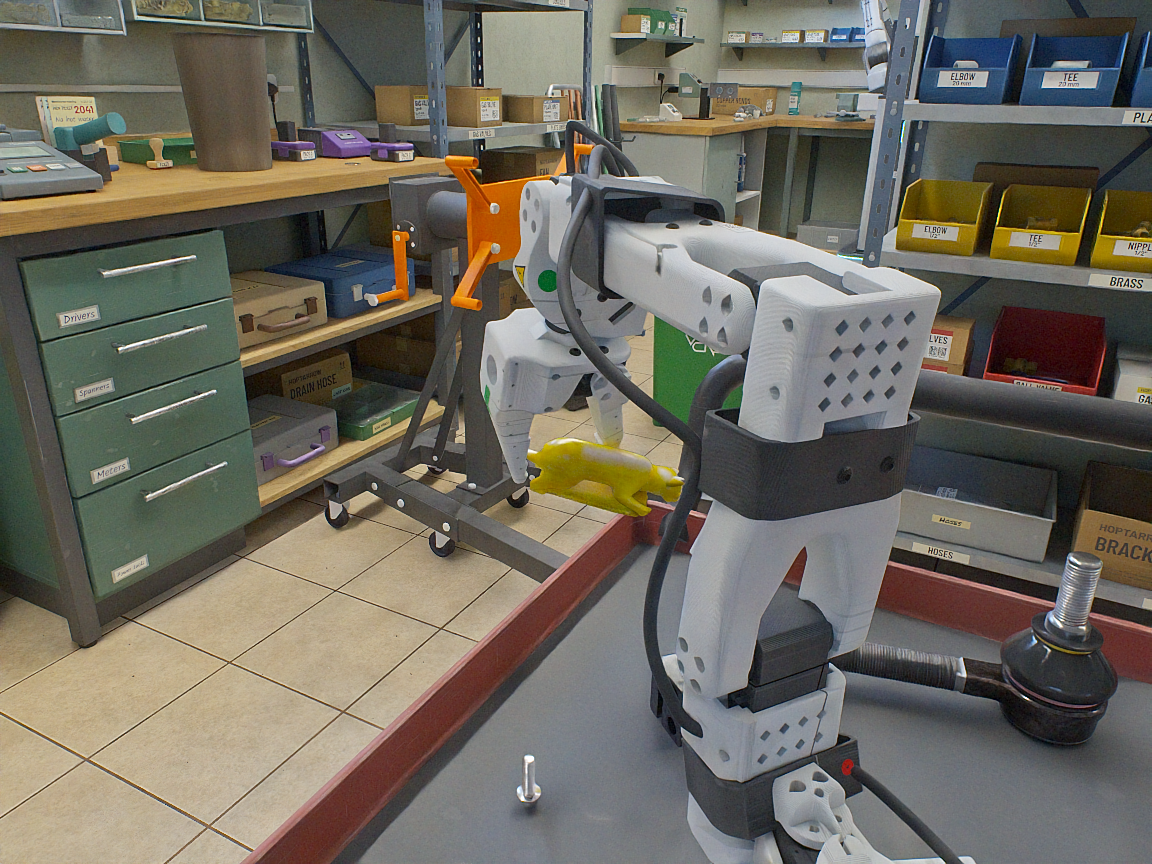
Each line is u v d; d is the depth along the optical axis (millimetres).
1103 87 1591
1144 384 1731
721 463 260
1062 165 1982
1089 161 1956
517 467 463
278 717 1618
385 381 2966
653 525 634
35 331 1579
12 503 1821
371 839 389
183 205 1755
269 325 2100
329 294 2332
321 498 2438
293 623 1890
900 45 1703
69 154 1734
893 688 490
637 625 541
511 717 462
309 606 1950
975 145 2050
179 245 1786
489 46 3551
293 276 2371
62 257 1585
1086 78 1597
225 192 1835
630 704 473
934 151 2094
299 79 2731
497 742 445
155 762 1513
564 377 409
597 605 560
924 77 1721
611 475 464
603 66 4413
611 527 596
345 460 2379
